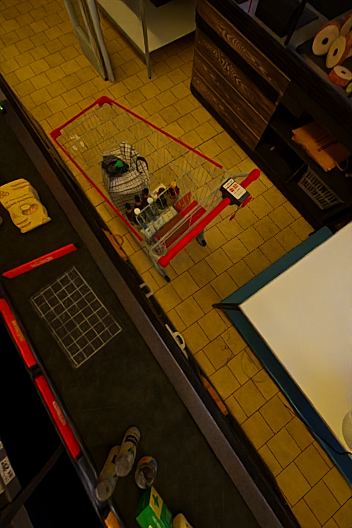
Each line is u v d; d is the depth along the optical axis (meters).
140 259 1.803
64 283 0.930
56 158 1.520
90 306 0.908
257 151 1.956
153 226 1.135
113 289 0.909
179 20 2.181
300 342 0.901
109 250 0.966
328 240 1.014
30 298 0.913
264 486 0.763
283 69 1.336
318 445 1.496
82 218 0.986
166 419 0.813
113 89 2.243
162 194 1.048
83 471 0.772
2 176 1.056
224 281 1.768
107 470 0.662
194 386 0.837
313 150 1.552
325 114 1.296
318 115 1.332
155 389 0.837
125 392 0.833
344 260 0.991
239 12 1.363
